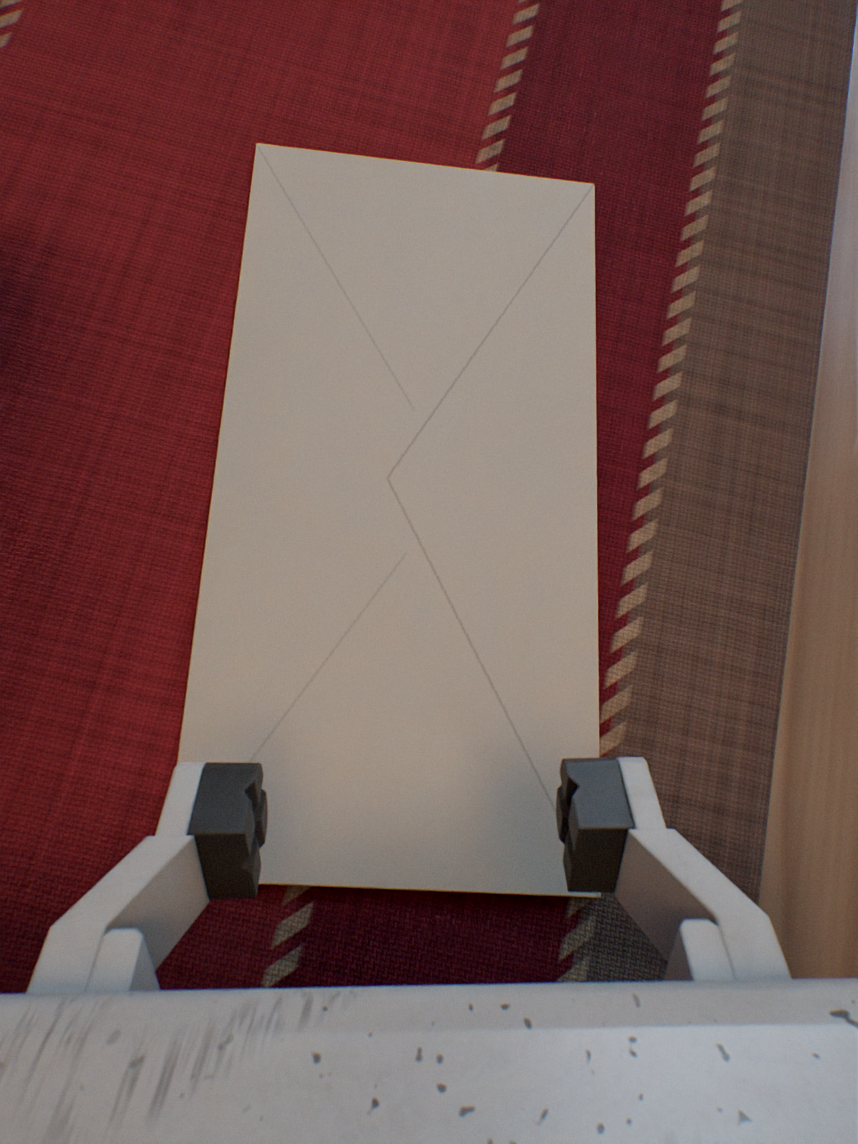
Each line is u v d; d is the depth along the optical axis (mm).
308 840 220
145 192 270
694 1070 104
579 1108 101
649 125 300
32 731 223
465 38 301
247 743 225
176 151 275
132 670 230
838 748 247
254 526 242
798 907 233
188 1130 99
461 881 222
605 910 226
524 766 232
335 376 258
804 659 253
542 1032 108
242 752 224
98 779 221
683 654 247
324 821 222
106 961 123
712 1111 101
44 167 269
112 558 237
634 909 149
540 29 306
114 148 273
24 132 271
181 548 240
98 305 258
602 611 249
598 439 264
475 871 223
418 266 272
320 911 218
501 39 303
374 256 271
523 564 248
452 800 227
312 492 247
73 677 228
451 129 290
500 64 300
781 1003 112
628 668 245
